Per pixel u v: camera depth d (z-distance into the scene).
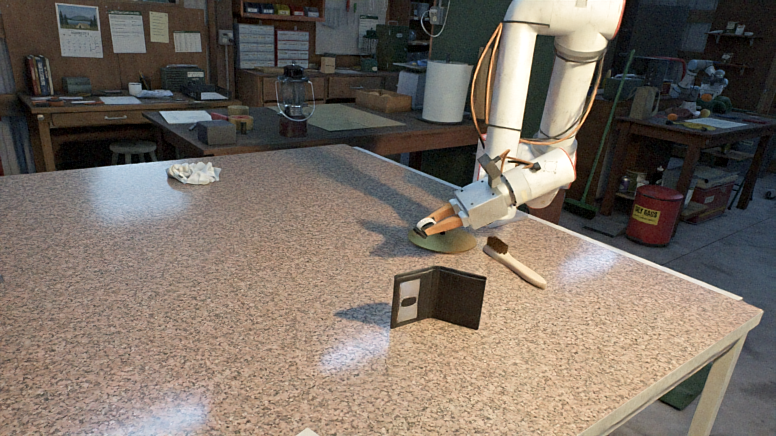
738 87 6.364
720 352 1.079
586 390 0.839
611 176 4.331
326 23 4.764
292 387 0.795
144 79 3.941
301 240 1.296
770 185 5.731
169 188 1.578
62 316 0.927
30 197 1.432
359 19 4.955
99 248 1.179
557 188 1.169
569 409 0.795
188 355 0.849
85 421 0.706
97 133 3.966
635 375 0.885
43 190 1.488
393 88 4.847
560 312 1.060
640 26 6.982
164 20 3.981
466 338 0.950
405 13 4.979
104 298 0.990
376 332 0.947
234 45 4.290
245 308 0.991
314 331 0.936
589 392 0.835
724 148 4.841
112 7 3.759
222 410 0.741
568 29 1.168
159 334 0.896
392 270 1.180
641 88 4.030
